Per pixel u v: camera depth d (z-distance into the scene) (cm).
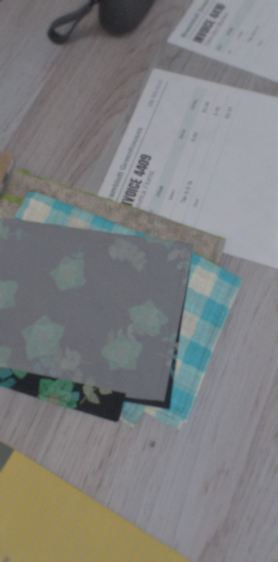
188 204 57.2
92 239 52.7
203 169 58.9
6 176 58.8
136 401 48.7
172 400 48.8
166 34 67.1
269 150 59.4
